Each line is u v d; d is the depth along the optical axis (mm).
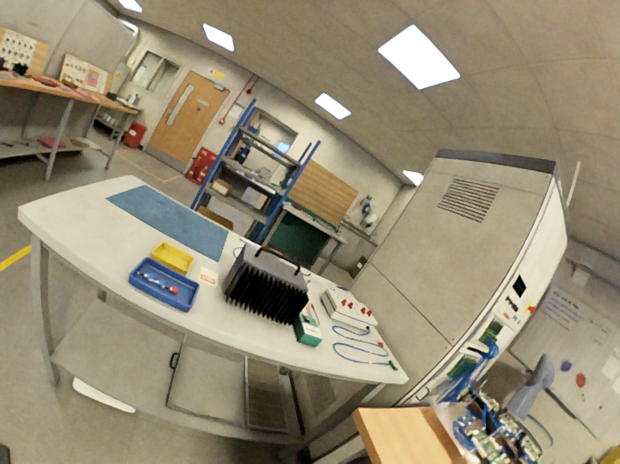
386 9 1118
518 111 1138
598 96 409
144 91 3626
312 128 4669
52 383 413
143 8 2340
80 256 316
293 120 4539
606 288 984
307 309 736
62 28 739
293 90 3939
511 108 1176
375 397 733
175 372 718
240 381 906
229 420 684
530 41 581
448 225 866
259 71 3786
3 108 598
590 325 1030
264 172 8177
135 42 3147
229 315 487
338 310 760
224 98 4106
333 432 773
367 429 358
